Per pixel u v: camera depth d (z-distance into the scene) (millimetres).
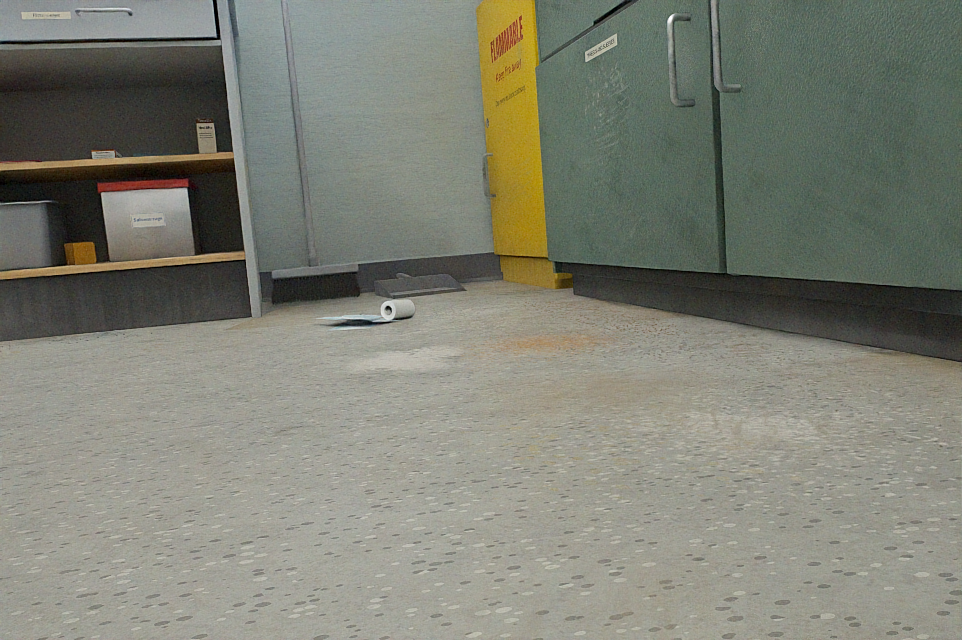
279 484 703
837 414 789
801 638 392
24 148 2563
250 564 534
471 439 802
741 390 922
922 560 464
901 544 487
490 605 450
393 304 1886
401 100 2883
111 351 1746
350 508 628
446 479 681
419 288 2788
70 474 788
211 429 933
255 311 2247
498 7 2601
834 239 1081
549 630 418
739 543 507
